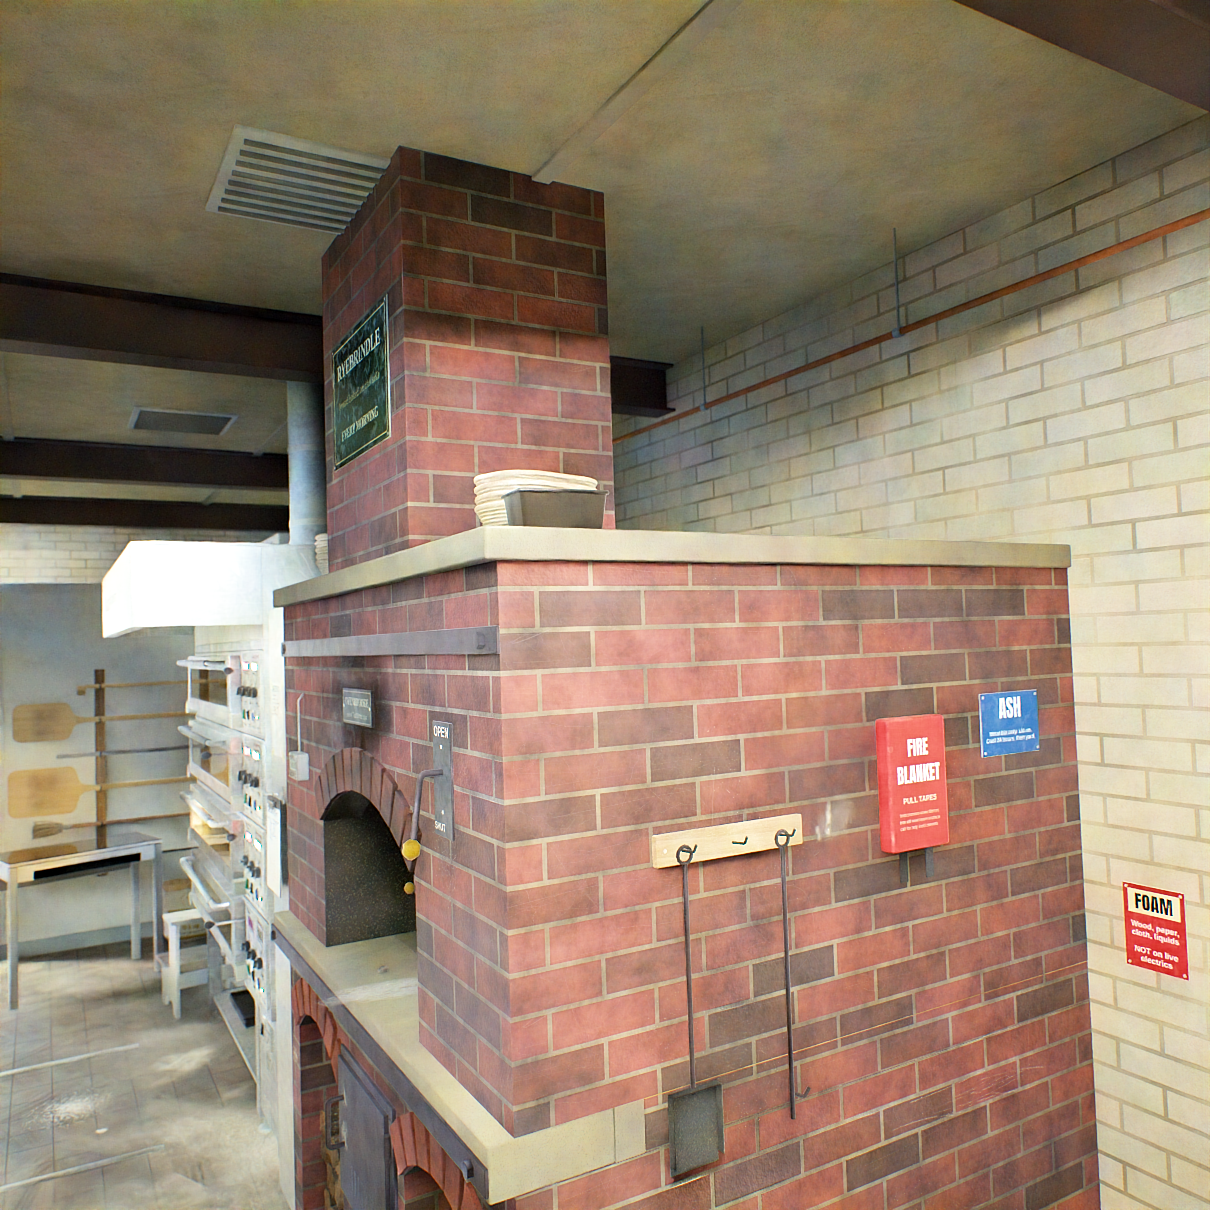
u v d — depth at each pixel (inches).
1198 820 88.07
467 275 90.36
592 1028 69.48
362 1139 94.69
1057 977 95.00
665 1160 71.92
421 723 81.56
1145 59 64.68
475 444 89.89
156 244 107.16
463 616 73.19
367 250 96.41
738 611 77.88
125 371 154.36
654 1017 72.08
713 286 125.68
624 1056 70.65
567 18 70.73
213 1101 159.01
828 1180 79.49
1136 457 92.74
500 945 67.79
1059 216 99.50
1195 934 88.40
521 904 67.24
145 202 97.17
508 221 92.76
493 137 86.96
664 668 74.09
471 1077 72.67
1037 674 95.83
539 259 94.21
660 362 158.94
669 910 73.21
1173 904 89.92
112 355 120.57
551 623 69.50
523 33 72.30
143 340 122.86
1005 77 80.20
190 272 115.32
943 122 86.98
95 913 248.22
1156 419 91.05
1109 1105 95.71
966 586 91.37
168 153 87.84
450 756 75.21
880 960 83.56
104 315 120.79
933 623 88.91
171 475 213.01
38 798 242.02
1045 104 84.55
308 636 116.05
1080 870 97.59
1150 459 91.57
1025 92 82.55
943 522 112.67
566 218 95.95
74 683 248.51
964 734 90.20
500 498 78.84
